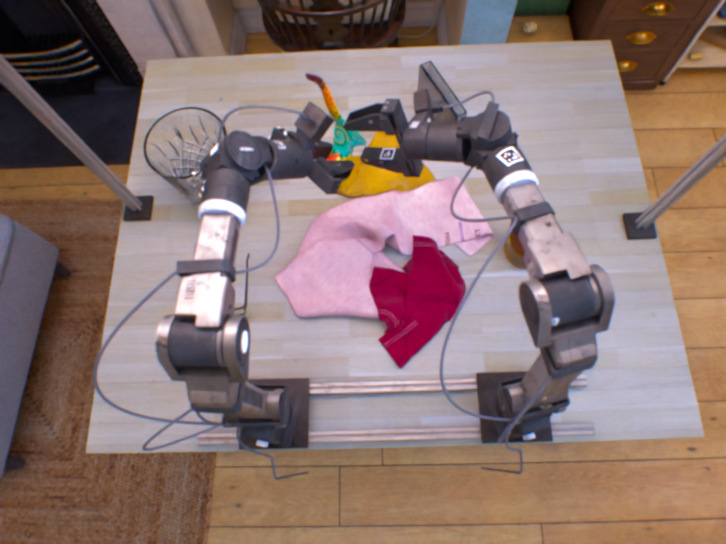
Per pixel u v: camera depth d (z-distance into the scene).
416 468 1.731
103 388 1.004
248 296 1.060
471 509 1.681
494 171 0.671
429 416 0.965
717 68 2.258
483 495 1.694
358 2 1.554
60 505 1.724
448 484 1.710
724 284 1.914
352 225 1.066
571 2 2.107
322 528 1.677
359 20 1.769
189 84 1.255
